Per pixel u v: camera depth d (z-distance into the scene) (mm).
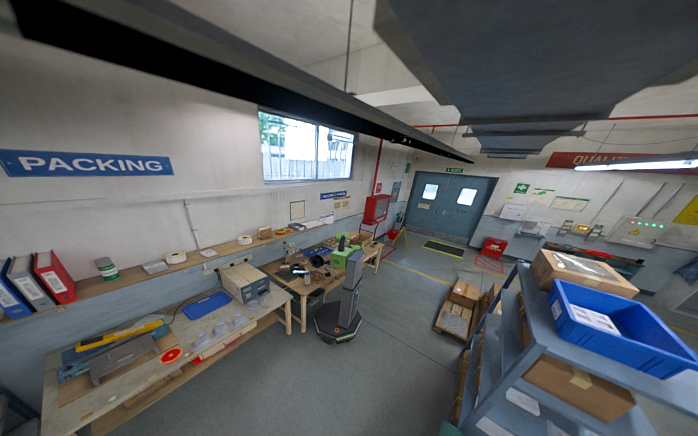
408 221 5723
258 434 1364
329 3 961
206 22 351
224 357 1861
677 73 413
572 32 284
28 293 941
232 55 371
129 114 1161
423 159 4822
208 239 1762
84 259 1223
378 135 1013
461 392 1523
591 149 3242
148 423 1380
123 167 1211
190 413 1448
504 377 889
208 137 1499
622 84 428
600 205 3371
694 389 642
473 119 810
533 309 968
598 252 3498
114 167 1183
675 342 686
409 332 2284
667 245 3090
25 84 895
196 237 1658
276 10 1031
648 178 2981
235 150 1679
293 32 1203
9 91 873
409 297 2891
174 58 323
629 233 3171
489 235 4489
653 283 3290
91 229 1202
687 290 2883
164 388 1457
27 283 928
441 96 641
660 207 3020
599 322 887
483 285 3324
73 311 1264
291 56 1491
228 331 1478
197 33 347
